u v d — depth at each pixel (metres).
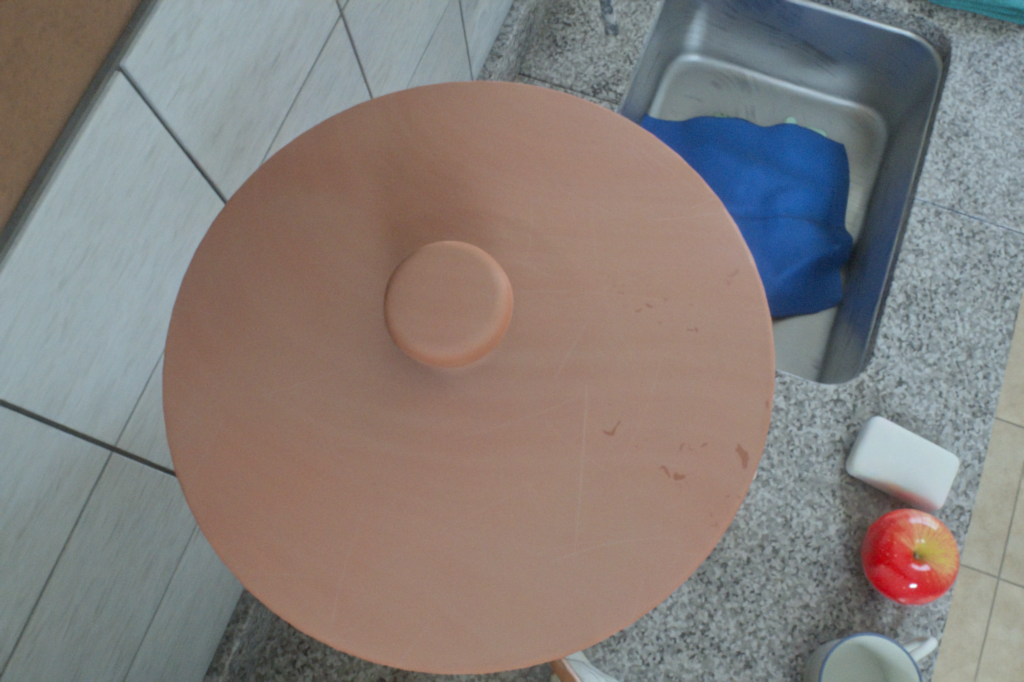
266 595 0.333
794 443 0.875
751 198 1.139
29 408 0.418
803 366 1.088
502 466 0.327
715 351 0.349
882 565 0.774
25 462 0.429
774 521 0.853
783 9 1.094
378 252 0.353
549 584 0.325
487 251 0.348
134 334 0.483
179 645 0.679
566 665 0.659
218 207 0.523
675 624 0.828
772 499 0.859
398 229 0.356
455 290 0.307
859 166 1.168
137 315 0.480
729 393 0.346
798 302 1.102
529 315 0.339
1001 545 1.678
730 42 1.179
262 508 0.337
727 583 0.837
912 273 0.925
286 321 0.351
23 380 0.407
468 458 0.327
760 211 1.136
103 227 0.427
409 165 0.373
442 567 0.325
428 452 0.328
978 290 0.916
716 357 0.349
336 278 0.352
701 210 0.372
